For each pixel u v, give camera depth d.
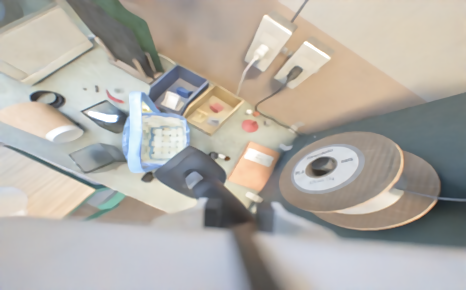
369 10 0.217
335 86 0.356
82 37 0.428
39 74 0.404
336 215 0.220
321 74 0.343
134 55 0.393
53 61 0.411
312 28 0.268
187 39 0.426
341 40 0.266
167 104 0.479
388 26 0.223
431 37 0.214
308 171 0.264
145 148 0.414
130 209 1.093
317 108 0.451
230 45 0.380
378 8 0.211
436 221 0.147
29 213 0.468
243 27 0.322
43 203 0.480
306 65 0.305
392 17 0.213
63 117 0.373
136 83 0.483
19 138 0.385
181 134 0.472
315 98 0.418
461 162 0.162
